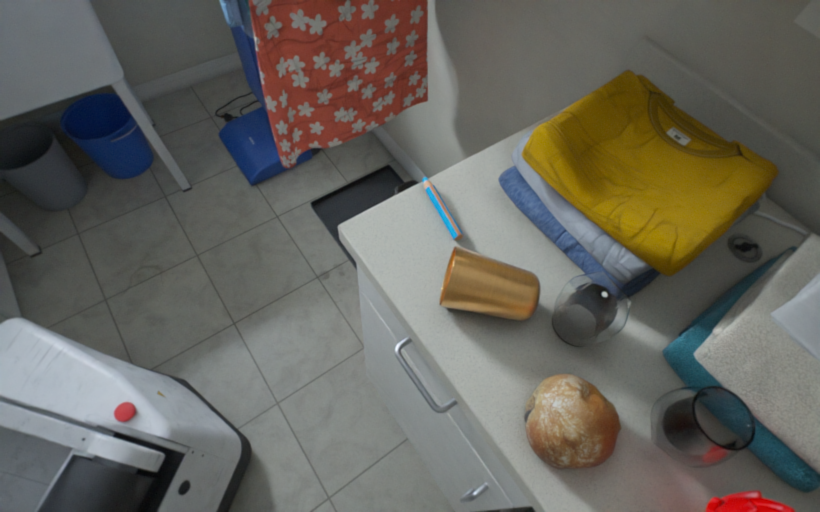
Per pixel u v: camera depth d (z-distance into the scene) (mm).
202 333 1459
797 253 558
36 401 973
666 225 534
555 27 937
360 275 770
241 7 969
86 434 865
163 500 965
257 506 1227
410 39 1142
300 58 990
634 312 609
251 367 1416
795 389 468
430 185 675
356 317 1526
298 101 1086
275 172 1786
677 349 557
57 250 1570
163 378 1189
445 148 1538
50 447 910
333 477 1277
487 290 537
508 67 1105
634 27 800
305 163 1852
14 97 1158
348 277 1601
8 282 1458
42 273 1523
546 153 575
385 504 1252
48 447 909
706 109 746
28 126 1538
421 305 591
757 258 670
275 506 1230
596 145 614
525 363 561
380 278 607
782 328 490
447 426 771
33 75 1146
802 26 609
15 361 1012
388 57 1130
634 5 781
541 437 481
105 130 1745
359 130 1264
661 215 553
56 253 1564
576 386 496
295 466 1284
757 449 512
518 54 1058
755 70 679
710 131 671
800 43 620
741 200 569
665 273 532
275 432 1325
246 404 1359
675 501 494
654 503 492
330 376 1420
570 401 481
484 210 678
